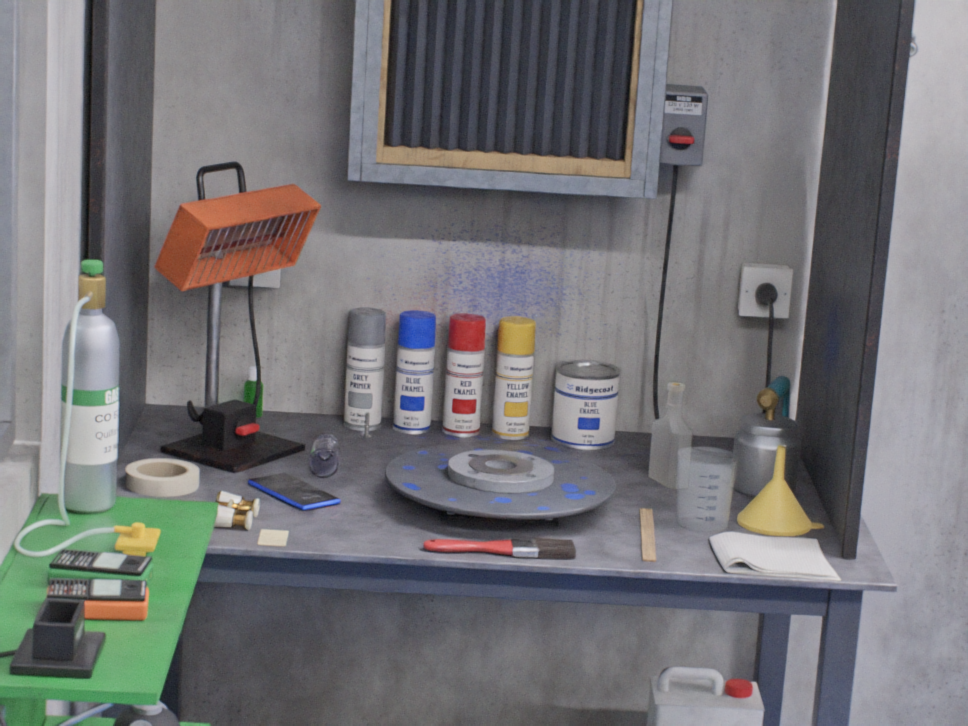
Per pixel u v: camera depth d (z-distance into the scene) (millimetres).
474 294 4072
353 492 3698
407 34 3765
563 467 3743
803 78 3984
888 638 4244
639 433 4119
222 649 4233
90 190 3380
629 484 3830
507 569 3429
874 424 4141
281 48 3960
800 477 3928
